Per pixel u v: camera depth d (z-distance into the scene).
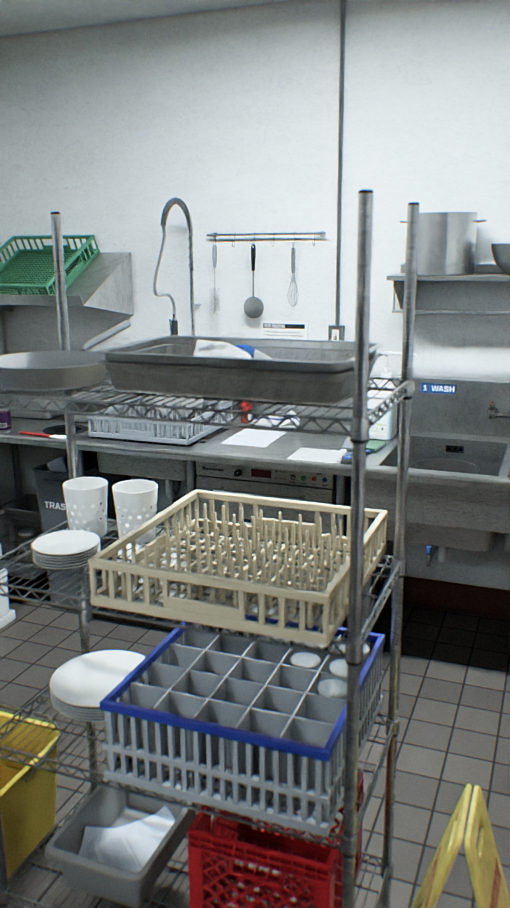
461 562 3.805
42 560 1.749
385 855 2.027
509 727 2.941
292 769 1.525
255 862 1.721
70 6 3.536
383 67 3.404
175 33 3.695
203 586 1.672
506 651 3.489
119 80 3.850
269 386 1.466
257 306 3.797
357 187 3.563
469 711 3.044
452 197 3.429
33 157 4.120
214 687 1.790
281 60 3.551
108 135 3.939
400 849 2.352
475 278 3.180
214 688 1.791
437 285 3.539
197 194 3.844
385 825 2.008
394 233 3.553
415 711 3.047
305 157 3.615
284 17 3.503
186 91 3.742
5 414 3.710
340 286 3.698
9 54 4.029
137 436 3.487
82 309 4.231
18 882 2.242
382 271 3.612
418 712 3.040
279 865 1.699
